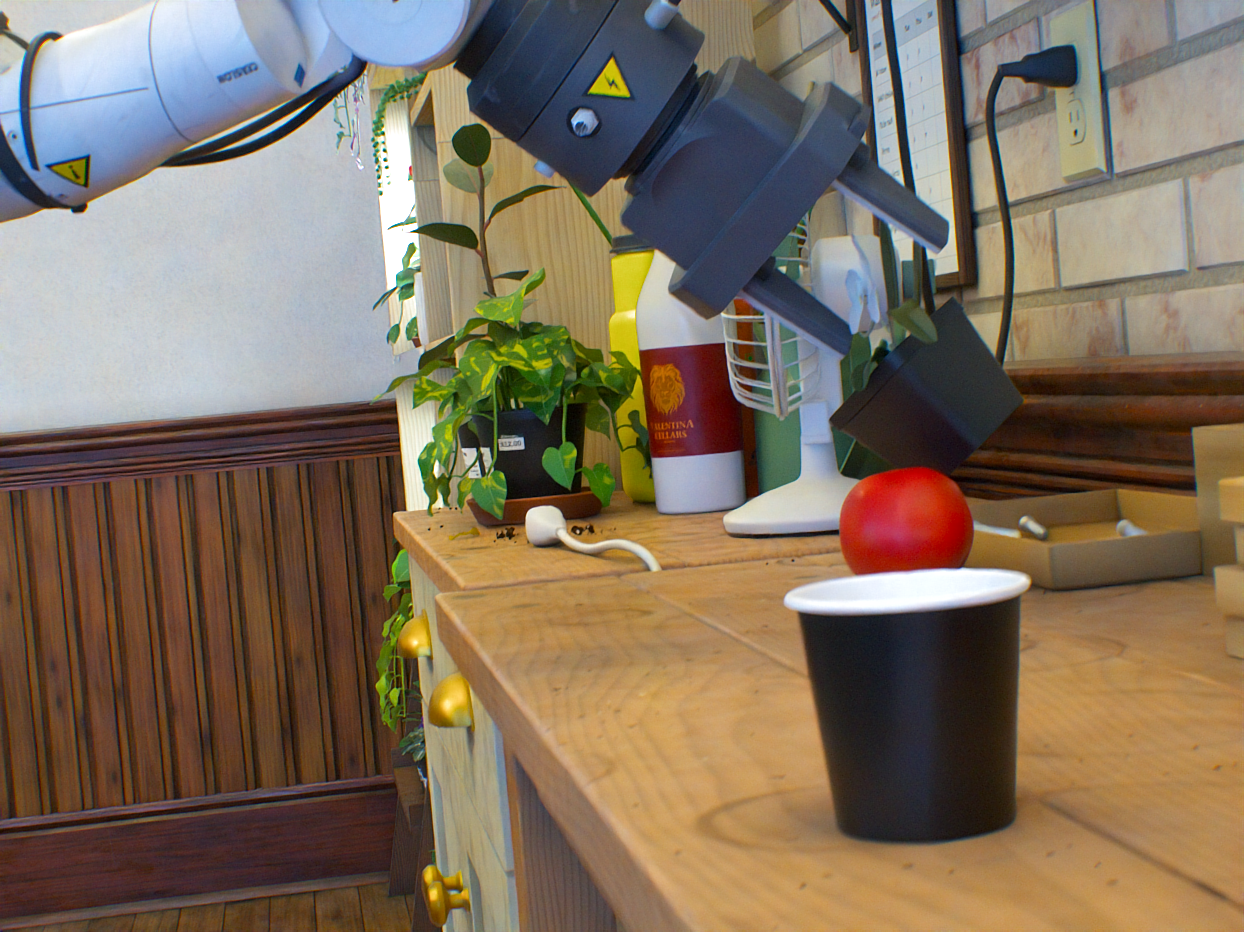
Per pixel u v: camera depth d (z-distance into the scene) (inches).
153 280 152.13
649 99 34.30
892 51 45.98
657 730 27.10
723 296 36.39
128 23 36.06
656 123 34.86
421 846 128.26
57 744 151.29
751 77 35.43
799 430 63.40
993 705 19.79
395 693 118.72
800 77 82.60
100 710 151.73
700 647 34.57
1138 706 25.77
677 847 20.47
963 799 19.73
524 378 66.52
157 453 151.72
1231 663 28.41
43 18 150.46
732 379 55.47
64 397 151.32
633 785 23.69
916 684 19.53
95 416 151.70
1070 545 37.79
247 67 35.32
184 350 152.60
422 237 94.59
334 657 154.32
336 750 154.98
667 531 58.92
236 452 152.46
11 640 150.59
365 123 154.31
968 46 63.31
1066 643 31.43
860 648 19.67
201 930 145.06
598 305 81.27
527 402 65.41
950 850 19.40
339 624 154.32
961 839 19.78
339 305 154.32
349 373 154.55
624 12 34.42
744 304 68.55
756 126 34.73
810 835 20.49
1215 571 28.92
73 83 35.98
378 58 33.66
